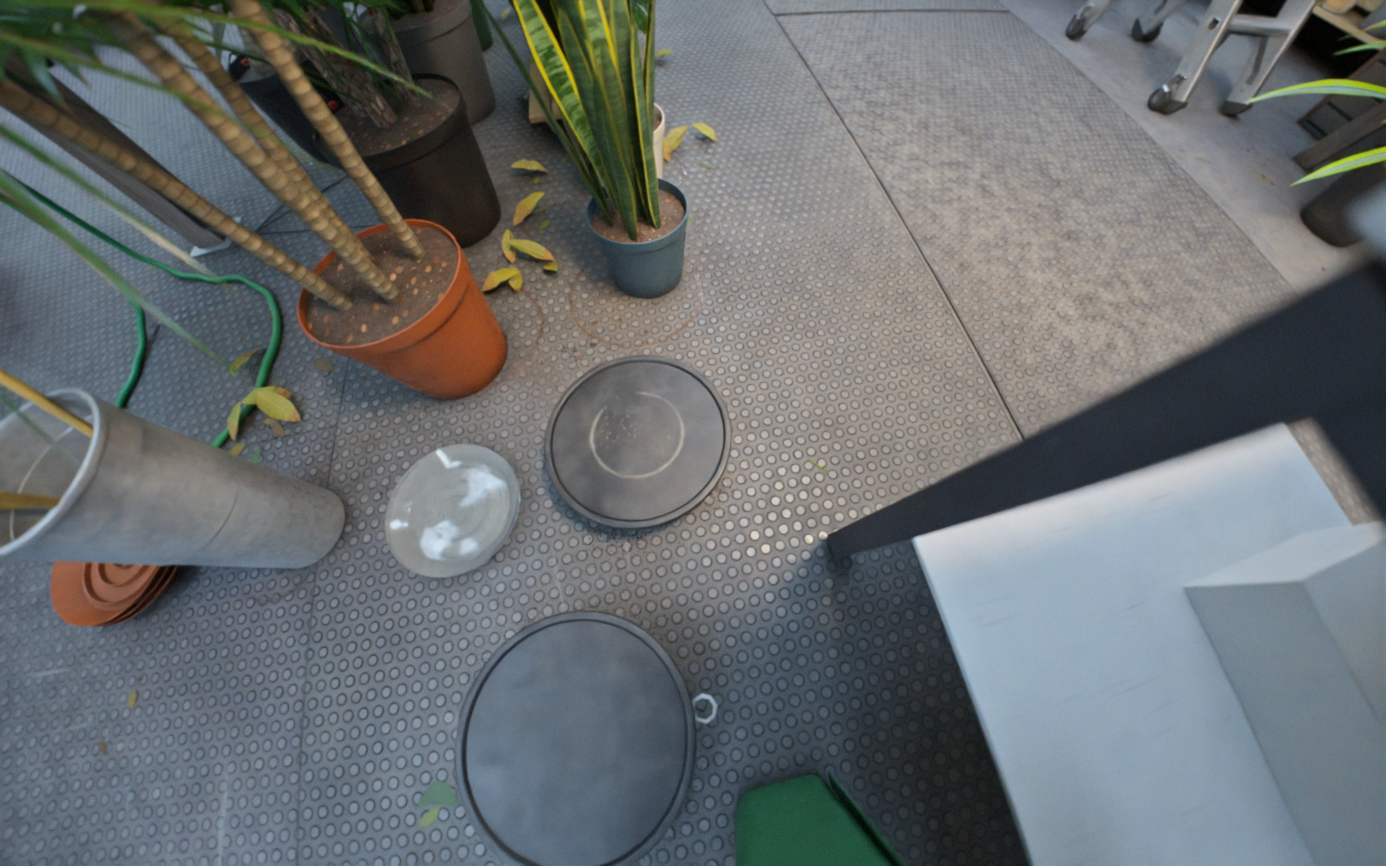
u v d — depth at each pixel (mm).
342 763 586
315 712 612
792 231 1033
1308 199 1178
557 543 726
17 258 1050
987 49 1458
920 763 597
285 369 870
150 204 882
